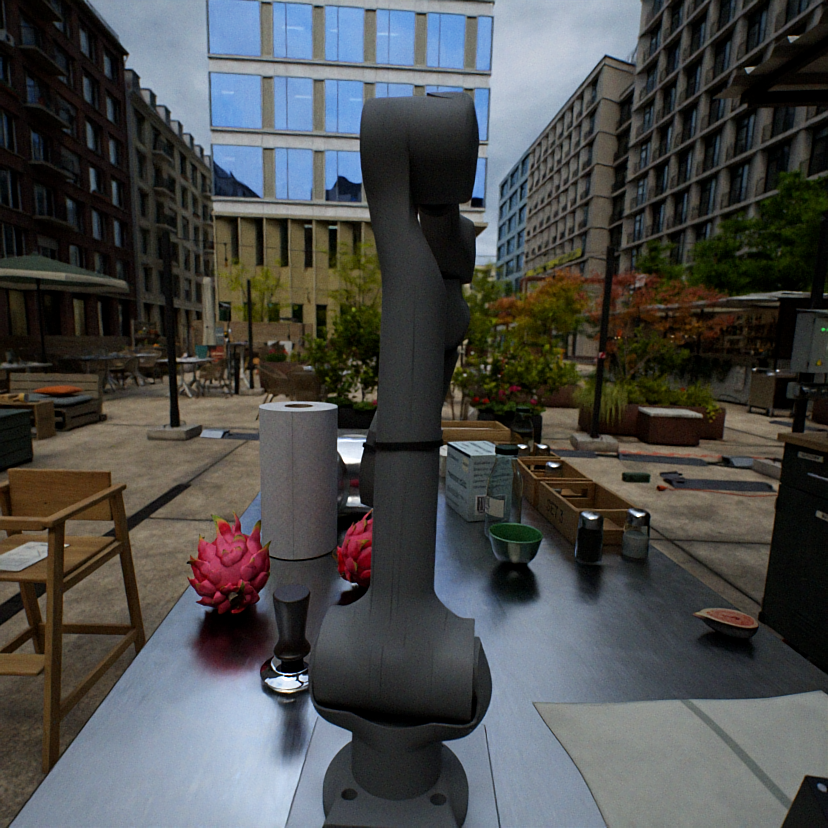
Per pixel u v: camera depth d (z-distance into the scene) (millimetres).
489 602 691
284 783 402
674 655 582
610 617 660
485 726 449
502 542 776
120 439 6180
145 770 411
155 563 2864
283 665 523
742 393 11631
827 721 484
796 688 531
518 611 669
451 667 330
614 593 725
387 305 345
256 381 14653
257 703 489
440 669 330
